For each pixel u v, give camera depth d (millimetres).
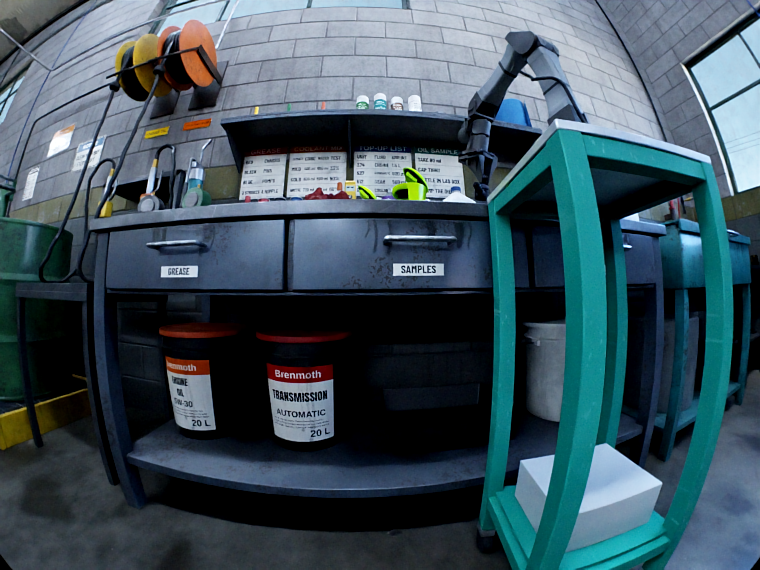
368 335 1215
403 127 1151
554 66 419
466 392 1023
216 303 1180
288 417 692
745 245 668
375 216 564
